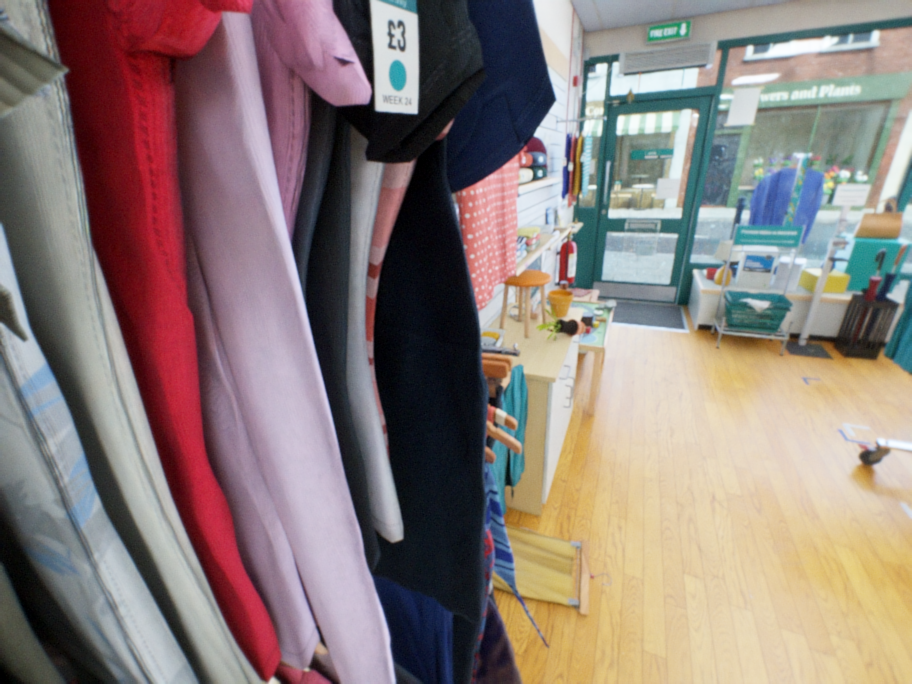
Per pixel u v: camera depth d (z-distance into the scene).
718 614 1.504
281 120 0.169
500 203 1.005
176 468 0.213
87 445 0.188
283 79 0.161
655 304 4.652
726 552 1.737
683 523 1.885
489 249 0.939
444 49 0.188
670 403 2.800
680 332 3.905
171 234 0.157
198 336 0.203
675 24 3.662
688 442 2.414
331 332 0.275
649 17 3.614
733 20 3.533
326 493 0.233
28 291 0.148
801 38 3.423
